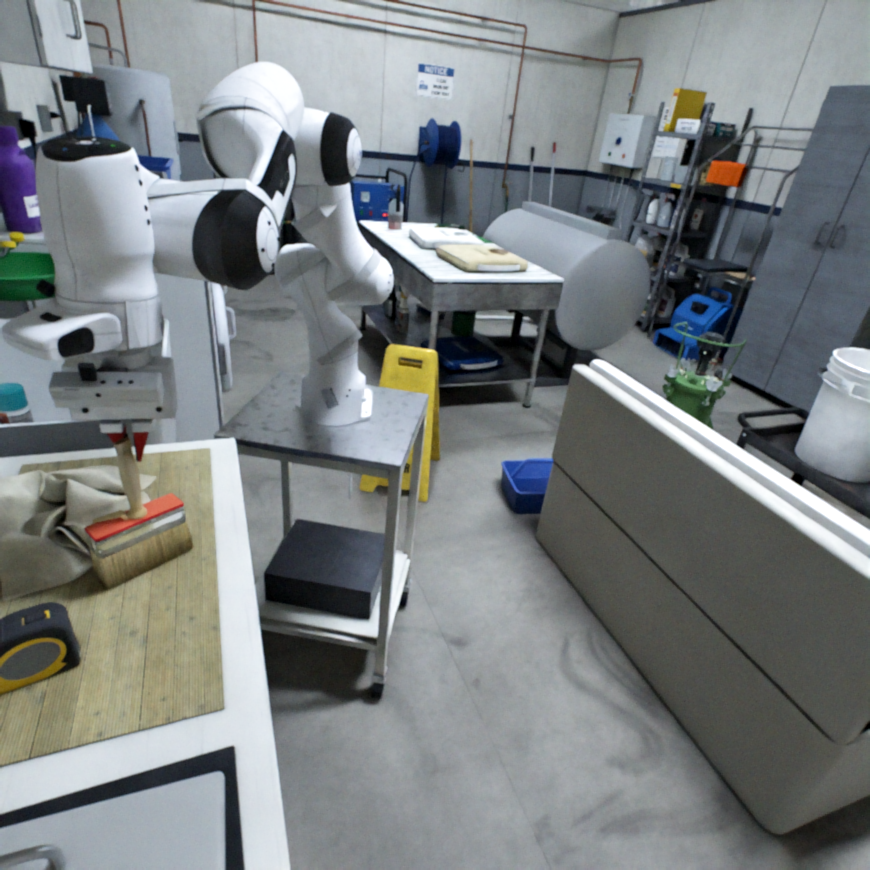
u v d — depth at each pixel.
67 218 0.482
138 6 4.187
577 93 5.606
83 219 0.483
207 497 0.819
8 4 1.624
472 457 2.754
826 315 3.340
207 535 0.749
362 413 1.364
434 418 2.502
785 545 1.241
